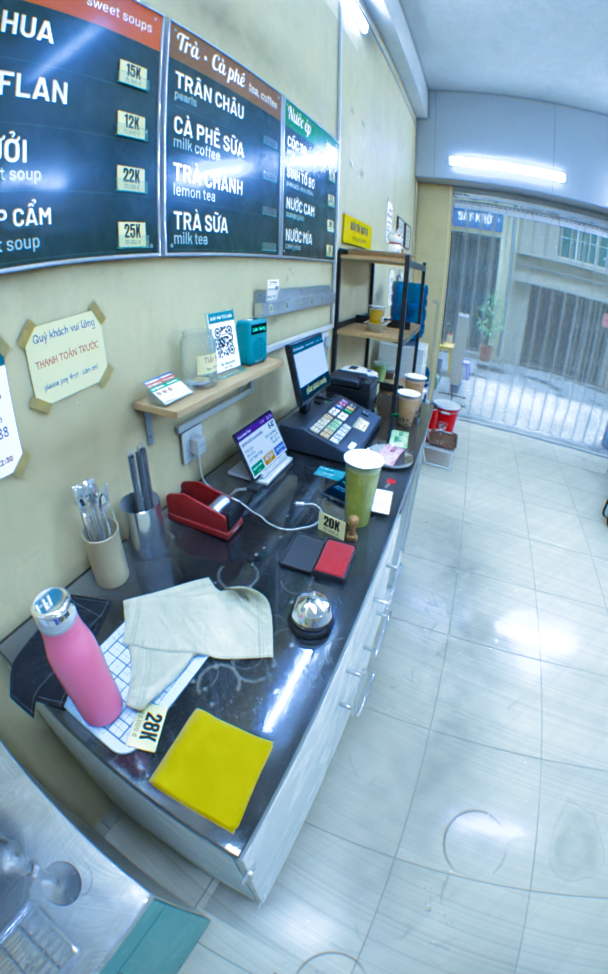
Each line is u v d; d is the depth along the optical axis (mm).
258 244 1055
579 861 694
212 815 365
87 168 507
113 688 460
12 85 327
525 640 1594
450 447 3052
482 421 4157
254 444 1073
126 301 703
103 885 321
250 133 869
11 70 312
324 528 884
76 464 679
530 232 6031
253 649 602
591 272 5710
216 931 662
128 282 694
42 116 394
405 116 2491
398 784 1088
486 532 2366
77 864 337
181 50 565
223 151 800
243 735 467
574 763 1019
